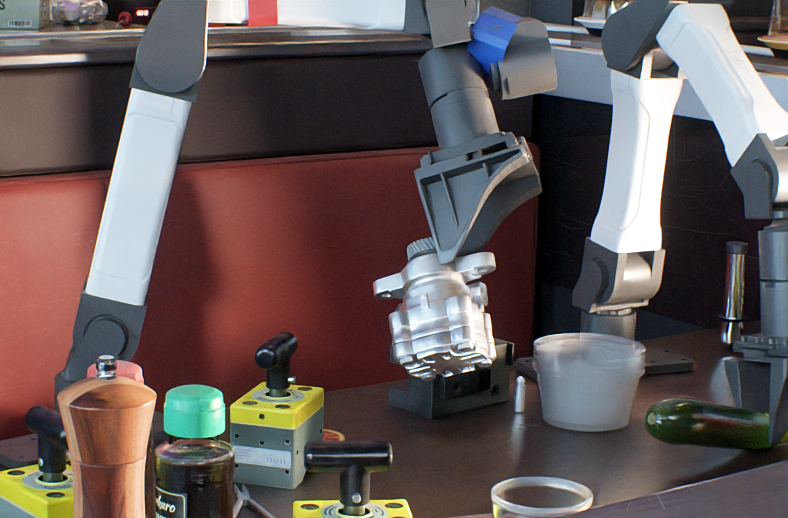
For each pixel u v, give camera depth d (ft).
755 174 5.540
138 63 5.091
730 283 6.833
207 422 4.273
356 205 7.944
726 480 1.805
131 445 3.707
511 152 5.066
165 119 5.182
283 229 7.739
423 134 8.243
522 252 8.582
